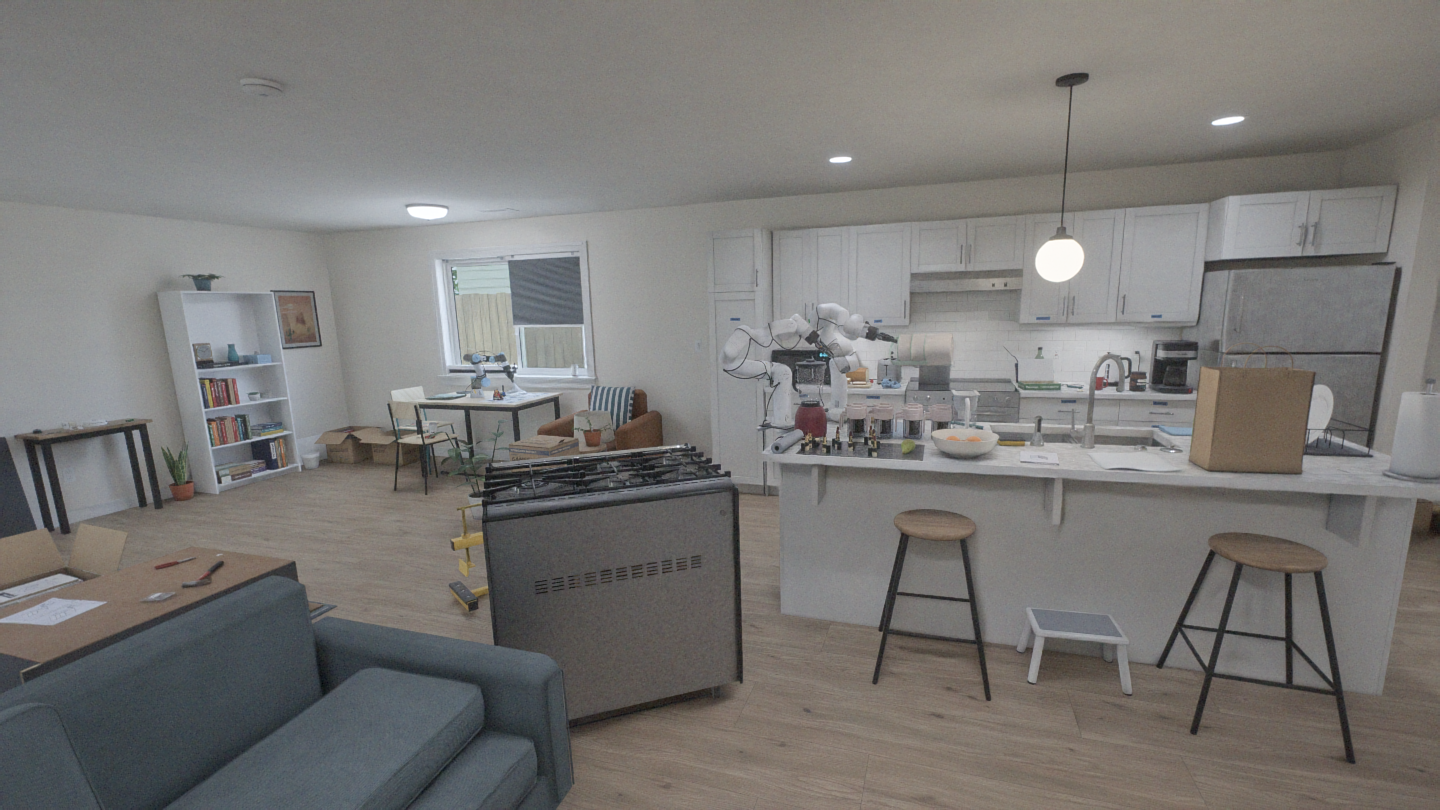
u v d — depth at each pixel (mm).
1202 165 4343
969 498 2828
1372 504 2204
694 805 2017
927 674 2683
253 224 6078
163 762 1464
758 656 2853
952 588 2926
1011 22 2036
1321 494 2410
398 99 2612
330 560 4103
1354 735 2258
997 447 2799
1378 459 2442
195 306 5763
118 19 1861
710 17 1939
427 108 2737
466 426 6617
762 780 2114
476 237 6312
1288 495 2444
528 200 5123
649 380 5988
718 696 2546
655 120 3001
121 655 1414
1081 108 3003
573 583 2319
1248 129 3496
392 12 1855
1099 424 4286
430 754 1458
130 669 1407
